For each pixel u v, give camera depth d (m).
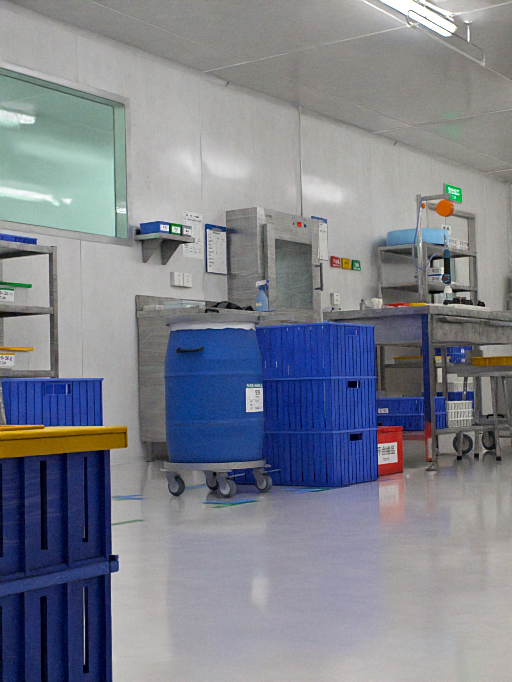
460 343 6.438
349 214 9.063
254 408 4.446
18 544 0.665
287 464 4.842
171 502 4.227
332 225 8.837
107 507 0.723
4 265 6.021
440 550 2.820
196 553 2.868
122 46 6.873
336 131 8.955
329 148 8.855
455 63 7.449
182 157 7.321
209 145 7.567
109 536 0.730
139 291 6.908
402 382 9.675
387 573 2.488
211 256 7.503
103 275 6.650
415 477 5.133
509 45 7.089
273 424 4.883
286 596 2.238
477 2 6.286
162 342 6.753
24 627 0.662
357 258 9.136
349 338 4.882
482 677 1.585
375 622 1.971
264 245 7.575
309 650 1.771
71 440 0.691
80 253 6.502
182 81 7.360
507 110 8.756
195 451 4.373
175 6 6.225
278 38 6.827
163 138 7.171
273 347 4.897
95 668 0.714
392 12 6.411
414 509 3.783
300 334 4.821
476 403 6.460
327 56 7.218
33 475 0.677
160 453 7.002
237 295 7.609
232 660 1.717
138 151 6.965
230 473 5.009
